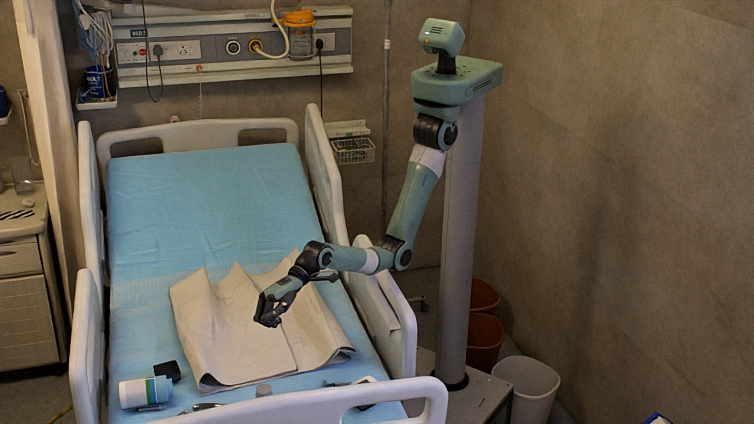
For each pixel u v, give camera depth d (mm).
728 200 2328
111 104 3408
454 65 2473
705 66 2362
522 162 3609
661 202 2640
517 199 3701
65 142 3324
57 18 3258
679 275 2589
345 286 3155
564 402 3463
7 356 3474
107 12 3344
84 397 2179
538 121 3418
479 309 3726
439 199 4404
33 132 3629
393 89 4053
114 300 2893
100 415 2432
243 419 1924
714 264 2418
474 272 4318
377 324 2720
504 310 3982
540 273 3554
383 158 3683
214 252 3157
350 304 2890
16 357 3488
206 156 3535
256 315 2121
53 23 3140
